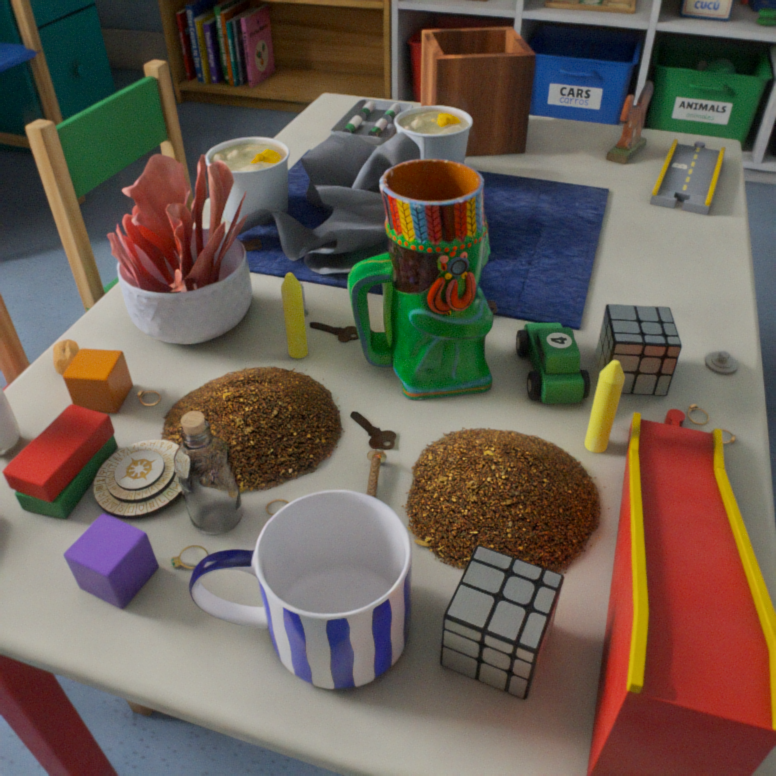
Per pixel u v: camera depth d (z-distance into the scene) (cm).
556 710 44.0
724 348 70.0
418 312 59.7
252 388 60.5
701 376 67.0
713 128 208.2
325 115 114.9
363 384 66.7
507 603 43.1
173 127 121.8
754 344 70.5
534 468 54.8
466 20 237.8
